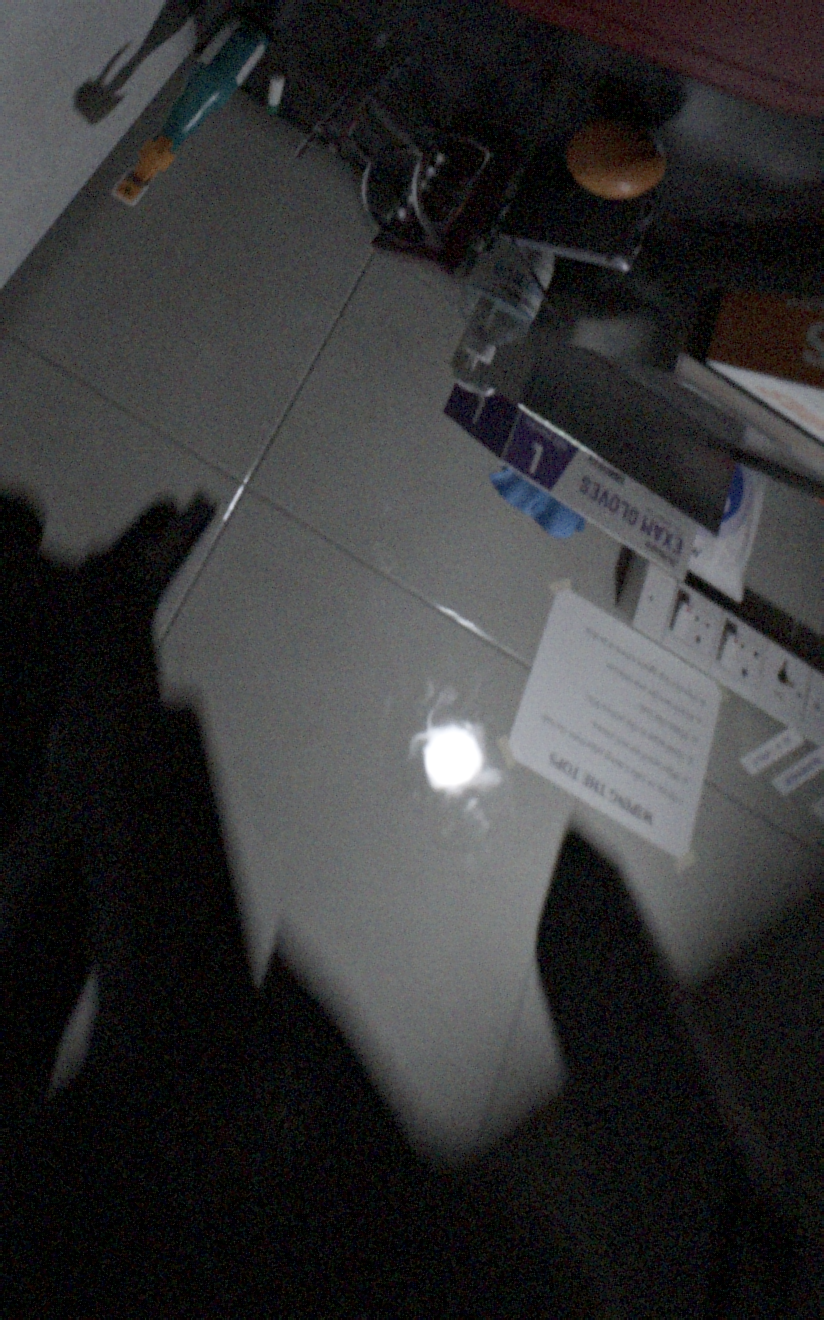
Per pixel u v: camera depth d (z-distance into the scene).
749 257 0.330
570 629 0.614
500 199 0.493
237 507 0.576
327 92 0.510
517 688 0.588
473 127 0.394
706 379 0.336
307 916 0.501
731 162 0.263
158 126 0.664
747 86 0.189
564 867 0.079
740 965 0.565
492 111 0.356
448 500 0.623
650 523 0.452
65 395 0.569
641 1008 0.061
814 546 0.705
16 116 0.338
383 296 0.669
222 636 0.543
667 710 0.614
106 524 0.547
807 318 0.293
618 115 0.282
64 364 0.576
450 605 0.595
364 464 0.614
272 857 0.507
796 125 0.219
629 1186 0.054
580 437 0.450
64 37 0.333
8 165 0.370
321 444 0.610
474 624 0.595
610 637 0.621
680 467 0.462
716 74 0.193
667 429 0.468
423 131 0.457
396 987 0.502
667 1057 0.057
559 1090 0.508
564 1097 0.507
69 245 0.607
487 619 0.599
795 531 0.705
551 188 0.393
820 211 0.256
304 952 0.494
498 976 0.520
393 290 0.674
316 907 0.504
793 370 0.283
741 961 0.566
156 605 0.071
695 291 0.354
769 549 0.691
